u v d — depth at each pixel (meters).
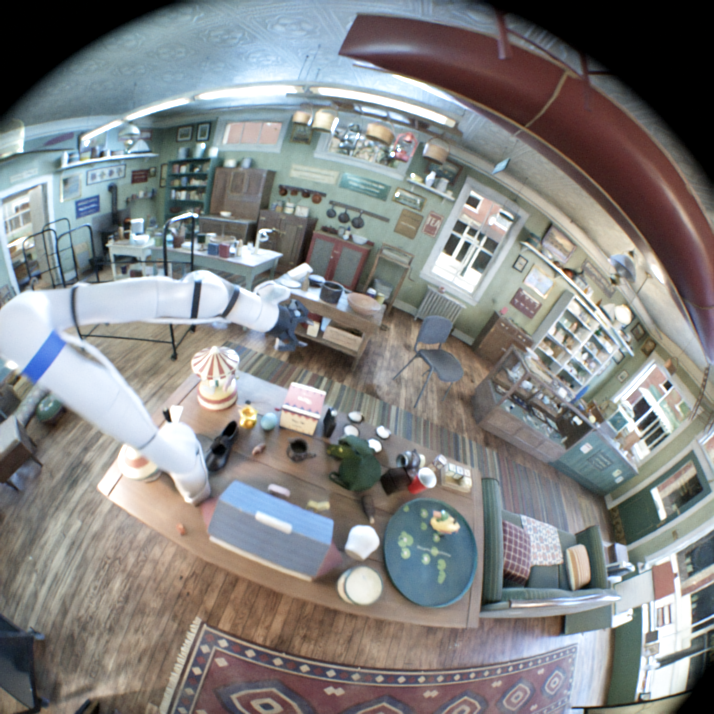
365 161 2.483
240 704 0.699
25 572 0.587
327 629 1.123
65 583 0.727
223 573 1.177
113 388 0.308
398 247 3.406
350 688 0.893
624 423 1.861
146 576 1.003
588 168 0.315
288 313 0.535
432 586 0.730
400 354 3.110
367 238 3.431
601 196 0.423
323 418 1.079
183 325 2.357
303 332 2.451
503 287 3.255
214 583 1.125
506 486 2.199
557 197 1.513
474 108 0.423
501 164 1.294
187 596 1.026
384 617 0.637
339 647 1.063
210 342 2.294
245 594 1.140
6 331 0.116
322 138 2.221
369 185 2.737
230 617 1.031
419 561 0.783
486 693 0.870
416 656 1.080
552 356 3.486
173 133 2.026
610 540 2.175
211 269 3.409
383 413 2.319
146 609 0.886
